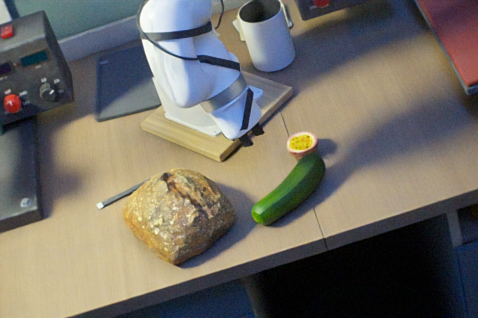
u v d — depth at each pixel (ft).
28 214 6.572
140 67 7.448
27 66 6.869
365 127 6.508
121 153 6.883
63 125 7.233
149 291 5.993
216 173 6.538
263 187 6.356
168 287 5.993
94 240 6.382
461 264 6.441
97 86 7.414
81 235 6.439
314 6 6.899
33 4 7.491
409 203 5.987
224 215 6.061
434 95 6.560
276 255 5.983
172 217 6.000
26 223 6.609
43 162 7.009
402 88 6.676
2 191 6.741
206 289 6.226
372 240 9.254
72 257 6.325
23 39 6.794
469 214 6.554
